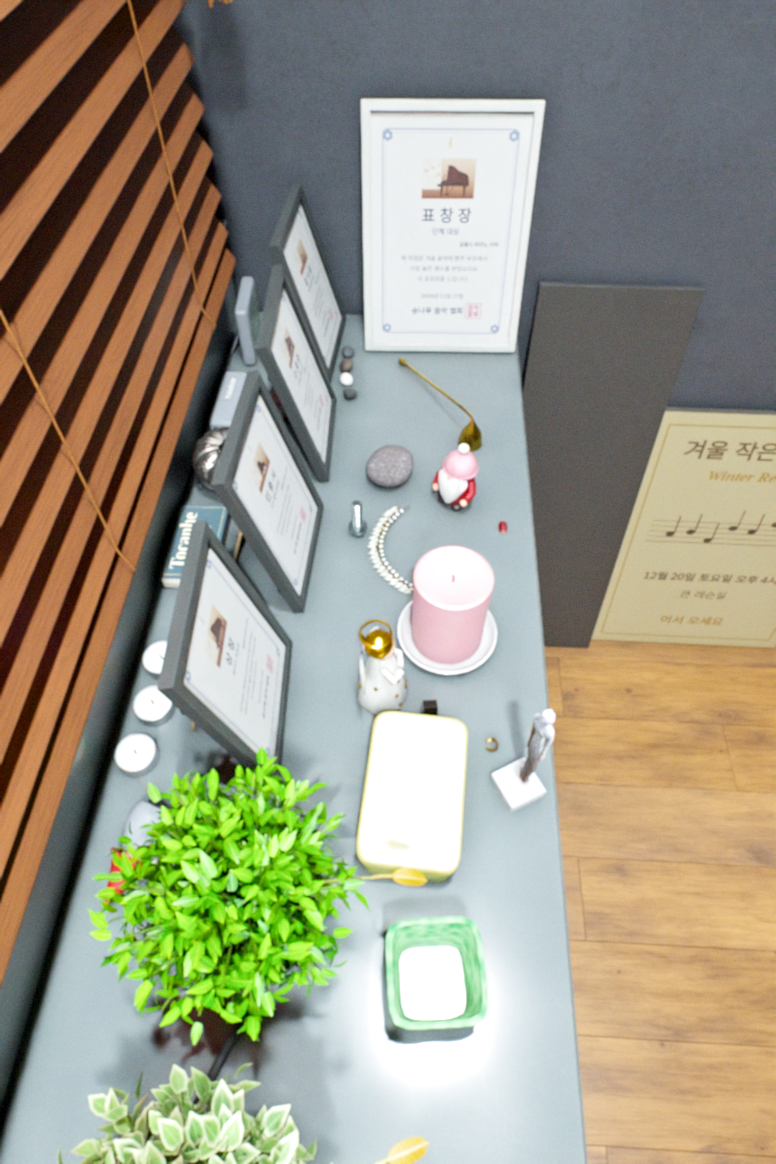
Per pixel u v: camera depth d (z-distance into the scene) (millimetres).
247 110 889
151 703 708
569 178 933
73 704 536
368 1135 518
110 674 693
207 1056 547
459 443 935
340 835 645
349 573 817
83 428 536
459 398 995
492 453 931
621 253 1011
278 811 466
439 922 539
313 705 720
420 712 715
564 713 1528
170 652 527
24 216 444
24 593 483
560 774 1449
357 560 828
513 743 696
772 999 1214
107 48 568
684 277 1035
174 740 699
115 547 594
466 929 544
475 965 531
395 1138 517
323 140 912
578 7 787
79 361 518
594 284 1045
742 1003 1211
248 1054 547
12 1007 538
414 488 895
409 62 838
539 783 659
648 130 882
